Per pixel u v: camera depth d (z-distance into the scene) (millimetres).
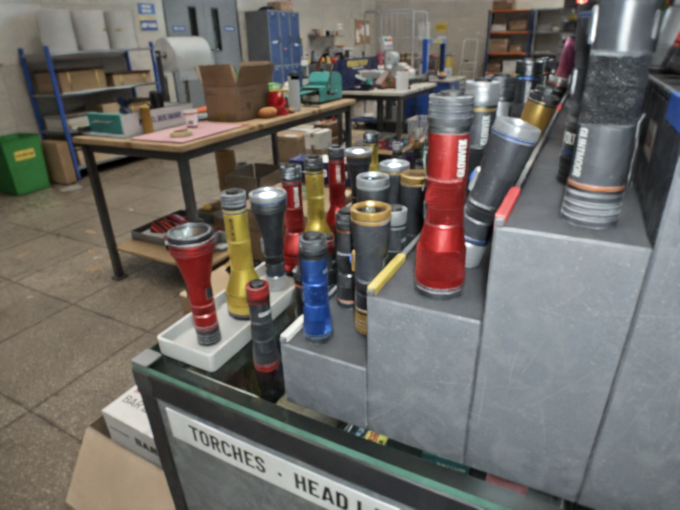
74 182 4759
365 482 362
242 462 440
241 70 2411
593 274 240
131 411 845
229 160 3137
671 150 222
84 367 1944
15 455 1508
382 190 422
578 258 241
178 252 422
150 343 2097
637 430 263
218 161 3136
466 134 267
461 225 295
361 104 9933
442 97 258
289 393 400
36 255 3049
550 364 273
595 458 283
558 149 429
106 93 5485
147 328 2211
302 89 3206
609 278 237
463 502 320
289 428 383
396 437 359
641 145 330
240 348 478
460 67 10695
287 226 598
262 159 5407
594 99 225
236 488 470
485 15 10490
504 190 315
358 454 355
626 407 260
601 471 285
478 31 10697
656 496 273
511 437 307
